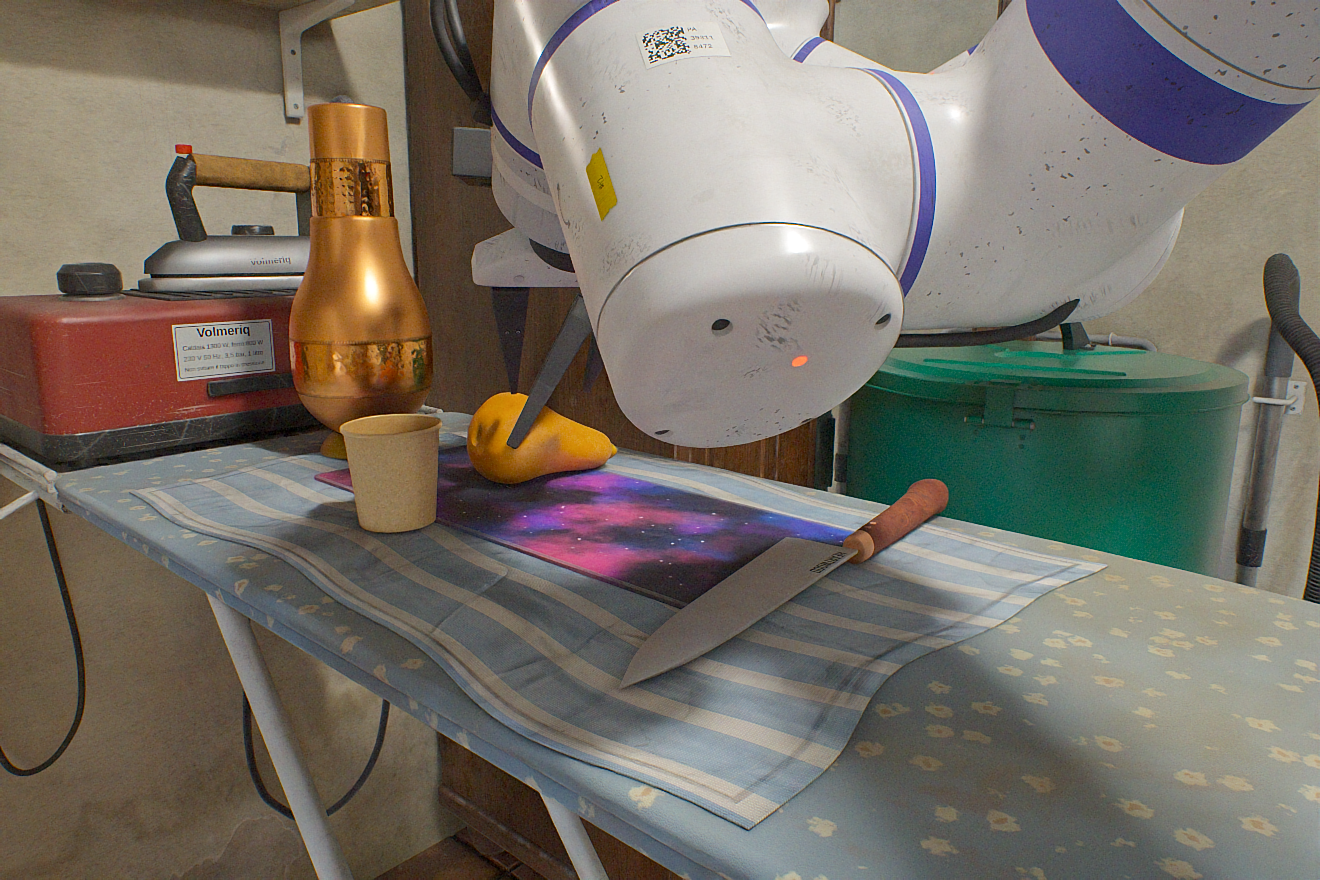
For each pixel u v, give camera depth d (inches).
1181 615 18.32
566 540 22.08
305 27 47.50
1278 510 67.36
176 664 49.26
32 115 40.87
